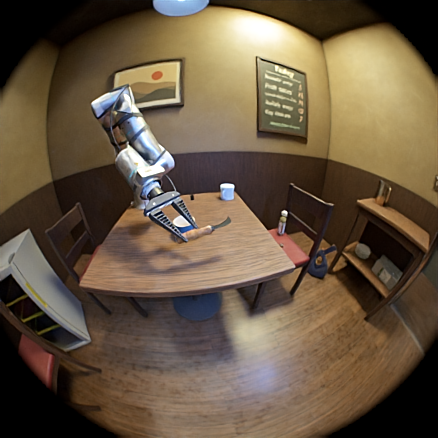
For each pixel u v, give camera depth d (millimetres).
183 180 1253
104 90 707
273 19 560
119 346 531
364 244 1028
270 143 1278
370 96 602
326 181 1565
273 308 935
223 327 817
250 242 576
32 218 532
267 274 424
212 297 1043
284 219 1006
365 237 1022
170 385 369
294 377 388
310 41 716
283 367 481
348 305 769
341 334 561
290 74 957
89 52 381
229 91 996
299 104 1124
